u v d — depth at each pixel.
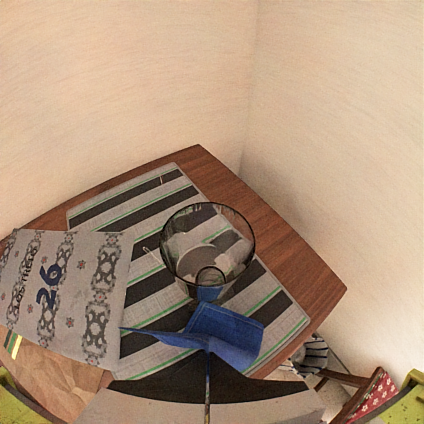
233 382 0.053
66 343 0.168
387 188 0.237
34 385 0.111
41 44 0.139
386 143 0.208
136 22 0.199
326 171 0.359
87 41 0.183
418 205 0.181
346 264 0.389
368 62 0.162
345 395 0.429
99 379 0.145
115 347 0.174
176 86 0.334
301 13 0.195
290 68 0.304
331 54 0.211
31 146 0.238
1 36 0.081
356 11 0.113
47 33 0.132
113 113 0.304
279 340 0.182
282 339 0.182
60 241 0.273
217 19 0.254
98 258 0.255
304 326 0.189
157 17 0.208
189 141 0.458
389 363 0.248
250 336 0.183
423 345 0.146
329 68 0.232
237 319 0.203
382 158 0.227
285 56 0.294
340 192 0.346
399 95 0.145
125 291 0.225
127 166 0.406
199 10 0.225
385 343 0.276
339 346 0.480
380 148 0.223
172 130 0.408
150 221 0.301
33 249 0.260
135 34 0.216
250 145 0.552
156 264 0.254
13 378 0.104
